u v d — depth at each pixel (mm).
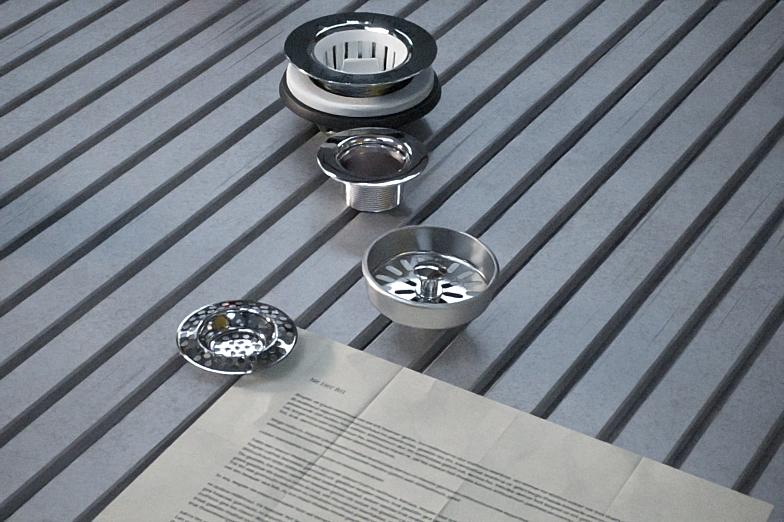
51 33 1303
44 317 1011
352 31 1201
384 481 901
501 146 1201
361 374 974
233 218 1102
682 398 963
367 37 1200
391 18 1210
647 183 1147
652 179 1152
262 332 999
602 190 1139
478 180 1146
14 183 1130
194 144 1175
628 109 1228
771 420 949
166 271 1052
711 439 935
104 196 1119
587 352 1000
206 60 1276
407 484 899
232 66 1267
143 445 920
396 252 1021
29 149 1165
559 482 903
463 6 1356
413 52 1172
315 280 1048
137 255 1065
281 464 910
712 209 1137
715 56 1303
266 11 1341
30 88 1234
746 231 1103
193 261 1061
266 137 1185
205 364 978
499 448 924
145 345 991
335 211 1111
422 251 1027
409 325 969
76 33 1304
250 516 877
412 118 1157
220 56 1289
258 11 1341
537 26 1331
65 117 1213
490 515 882
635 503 891
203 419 938
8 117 1199
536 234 1095
